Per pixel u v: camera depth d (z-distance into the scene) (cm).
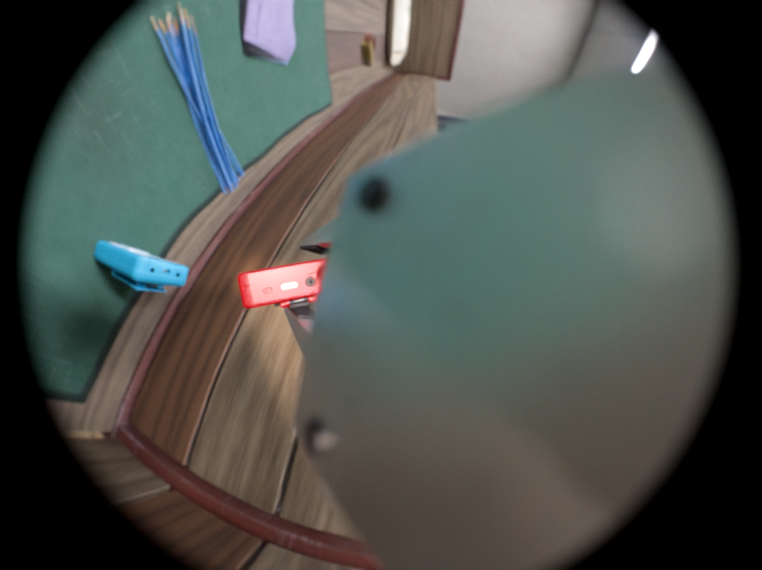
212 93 23.5
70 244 10.6
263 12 22.5
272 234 34.7
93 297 13.6
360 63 78.5
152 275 13.9
